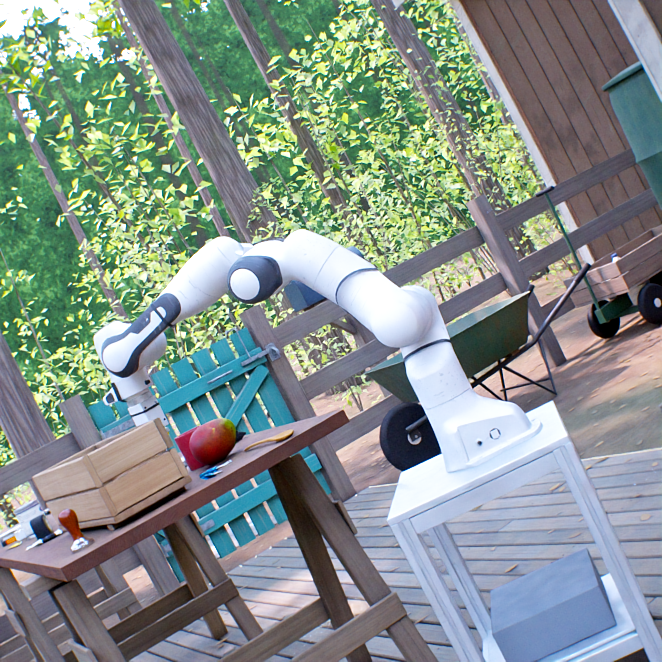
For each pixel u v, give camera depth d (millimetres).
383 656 3039
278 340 5736
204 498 2284
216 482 2302
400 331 2077
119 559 5136
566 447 1987
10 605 3611
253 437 2859
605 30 7156
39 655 3674
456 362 2176
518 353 5541
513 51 8015
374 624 2613
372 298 2128
